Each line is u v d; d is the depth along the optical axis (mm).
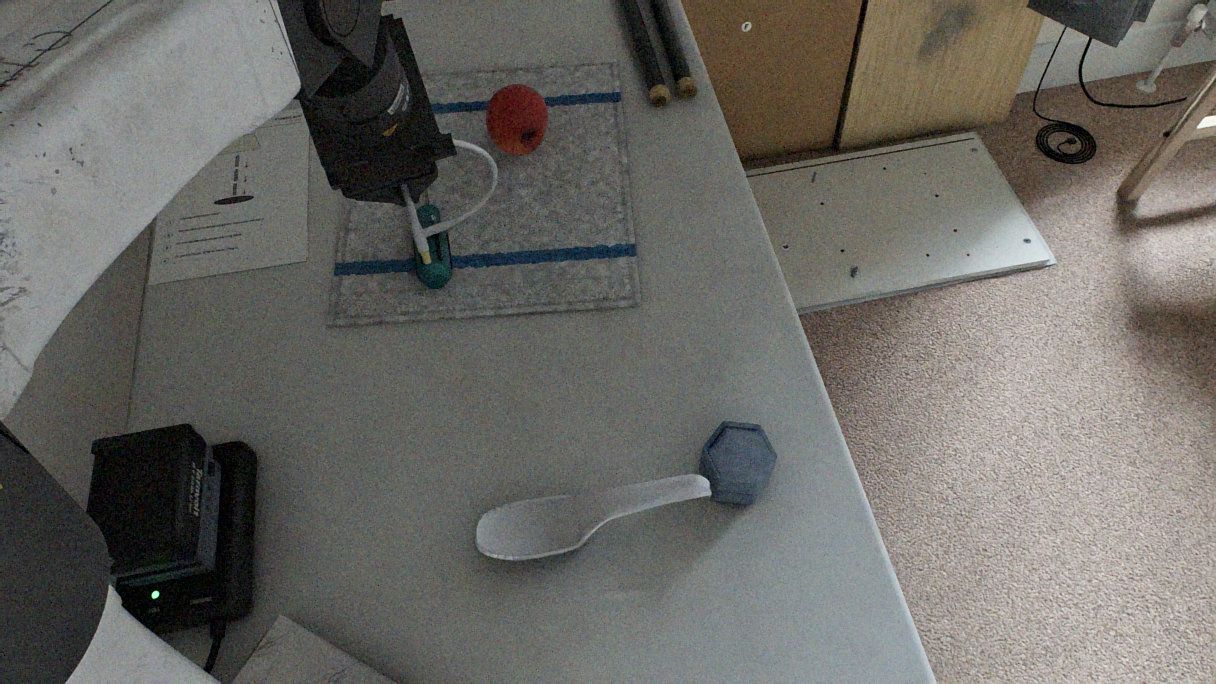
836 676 570
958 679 1233
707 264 757
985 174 1720
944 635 1266
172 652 320
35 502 213
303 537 634
